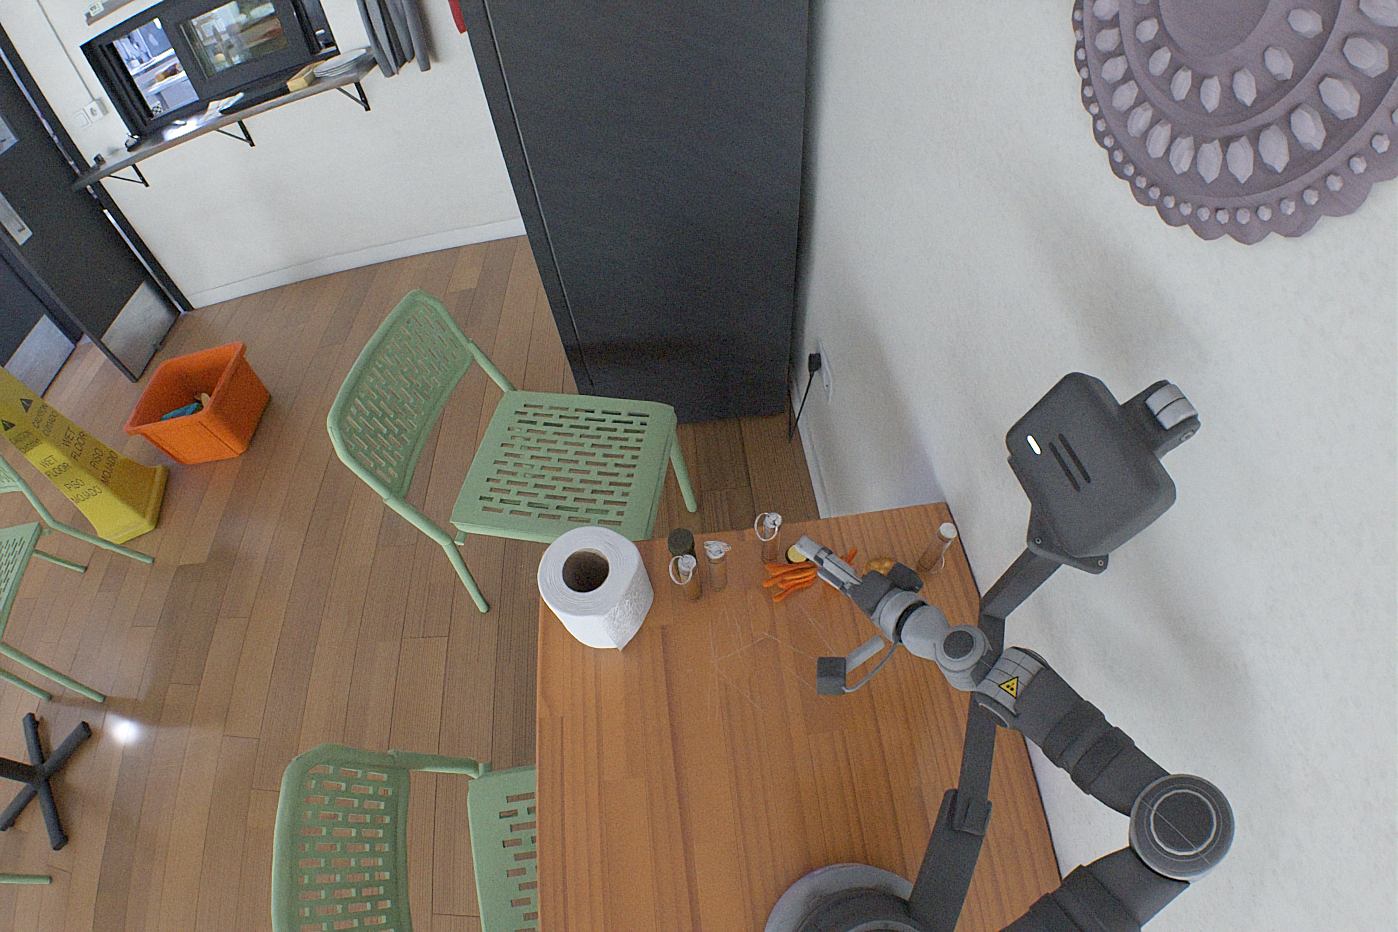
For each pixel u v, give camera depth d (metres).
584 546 0.609
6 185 1.372
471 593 1.335
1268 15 0.179
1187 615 0.323
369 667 1.368
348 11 1.613
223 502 1.716
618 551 0.603
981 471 0.634
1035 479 0.305
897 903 0.386
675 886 0.493
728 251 1.261
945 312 0.677
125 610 1.462
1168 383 0.268
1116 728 0.294
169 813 1.093
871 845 0.505
